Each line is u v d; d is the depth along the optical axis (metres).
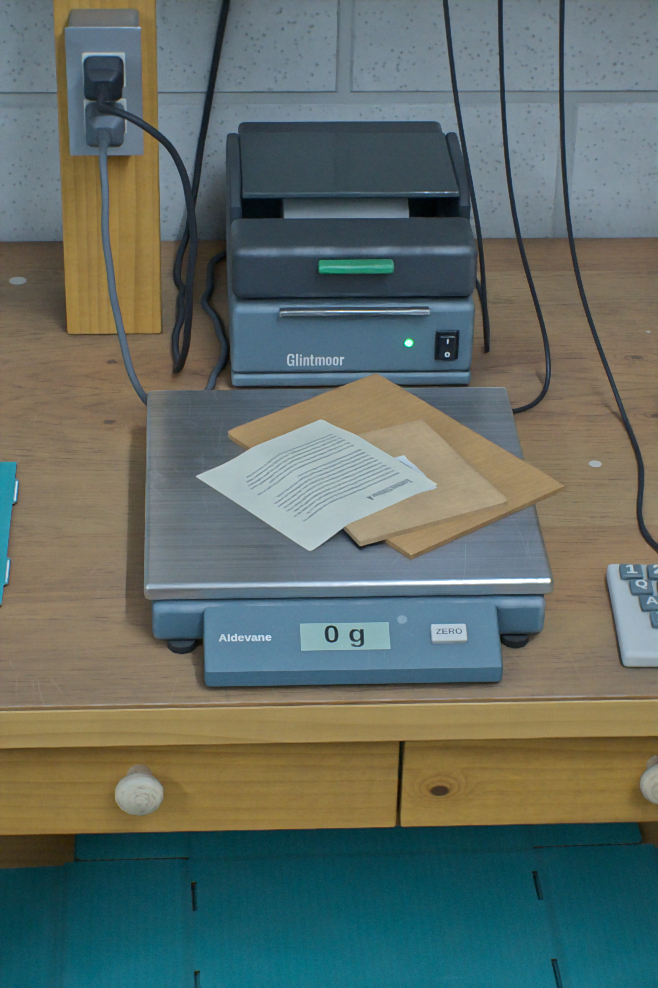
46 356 1.953
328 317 1.876
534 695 1.570
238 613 1.585
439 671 1.565
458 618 1.589
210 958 1.923
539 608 1.603
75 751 1.621
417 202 2.055
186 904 1.978
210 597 1.590
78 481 1.787
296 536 1.635
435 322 1.884
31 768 1.627
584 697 1.570
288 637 1.574
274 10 2.035
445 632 1.576
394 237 1.866
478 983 1.904
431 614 1.590
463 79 2.080
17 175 2.105
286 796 1.653
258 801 1.654
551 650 1.613
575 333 2.006
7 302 2.034
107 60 1.793
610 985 1.905
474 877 2.013
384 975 1.910
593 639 1.625
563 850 2.045
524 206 2.149
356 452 1.719
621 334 2.006
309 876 2.010
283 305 1.872
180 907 1.974
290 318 1.874
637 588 1.649
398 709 1.567
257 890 1.994
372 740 1.580
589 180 2.139
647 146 2.124
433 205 2.058
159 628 1.595
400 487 1.679
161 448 1.734
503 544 1.634
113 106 1.814
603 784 1.663
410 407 1.785
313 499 1.665
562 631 1.633
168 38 2.044
